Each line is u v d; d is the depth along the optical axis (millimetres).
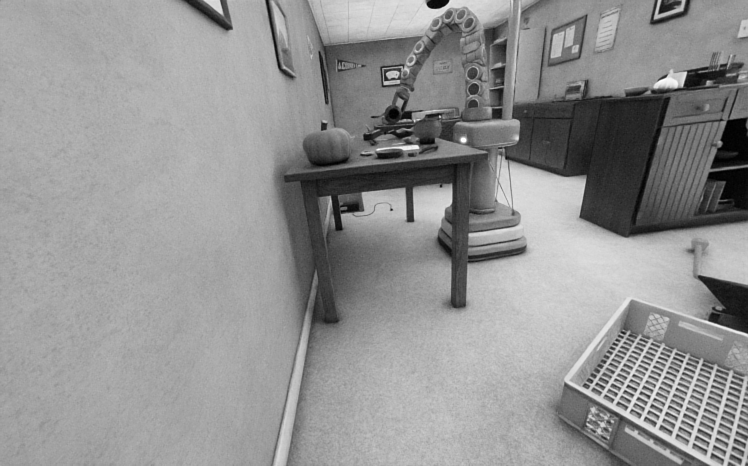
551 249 1896
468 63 1633
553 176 3538
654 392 951
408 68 1861
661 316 1106
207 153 632
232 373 630
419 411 976
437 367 1134
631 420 745
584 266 1675
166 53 525
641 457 763
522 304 1425
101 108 374
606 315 1298
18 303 263
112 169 379
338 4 3601
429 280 1710
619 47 3131
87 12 372
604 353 1099
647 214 1862
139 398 380
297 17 2303
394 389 1063
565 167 3434
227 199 706
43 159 298
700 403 914
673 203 1844
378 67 5719
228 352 624
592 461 798
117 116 397
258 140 993
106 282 351
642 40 2893
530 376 1055
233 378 632
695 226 1989
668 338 1109
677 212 1869
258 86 1060
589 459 803
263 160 1025
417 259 1959
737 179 1947
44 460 269
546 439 858
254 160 931
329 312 1420
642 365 1047
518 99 4510
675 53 2625
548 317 1324
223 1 788
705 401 910
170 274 467
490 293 1534
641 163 1781
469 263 1841
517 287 1557
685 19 2526
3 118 269
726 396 918
